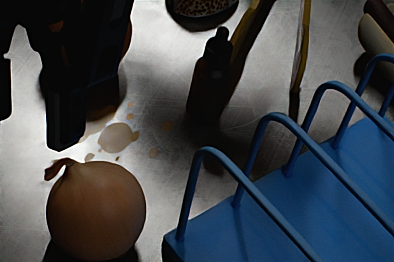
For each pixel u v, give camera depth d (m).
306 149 0.769
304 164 0.735
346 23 0.877
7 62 0.508
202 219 0.687
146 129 0.756
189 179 0.608
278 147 0.765
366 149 0.756
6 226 0.677
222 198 0.724
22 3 0.448
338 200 0.717
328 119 0.794
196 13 0.839
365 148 0.756
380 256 0.689
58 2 0.445
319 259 0.522
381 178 0.738
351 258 0.684
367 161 0.747
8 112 0.522
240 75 0.811
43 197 0.698
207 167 0.741
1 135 0.729
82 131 0.485
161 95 0.782
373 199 0.723
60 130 0.478
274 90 0.806
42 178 0.709
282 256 0.676
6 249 0.664
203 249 0.670
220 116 0.777
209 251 0.670
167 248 0.675
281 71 0.822
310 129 0.784
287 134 0.776
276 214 0.538
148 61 0.805
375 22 0.816
